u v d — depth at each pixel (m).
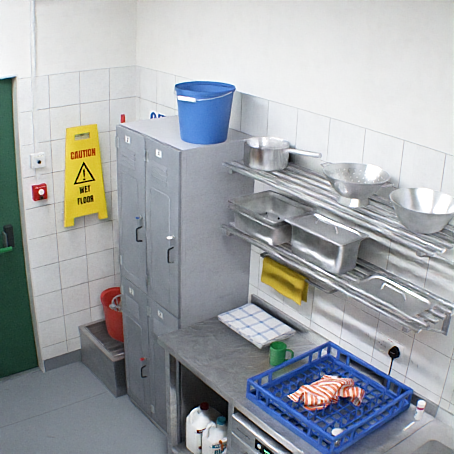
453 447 2.339
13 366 4.100
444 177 2.291
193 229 3.048
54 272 3.996
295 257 2.685
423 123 2.315
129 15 3.724
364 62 2.474
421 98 2.296
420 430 2.451
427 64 2.236
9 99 3.506
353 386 2.744
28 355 4.152
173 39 3.497
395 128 2.428
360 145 2.592
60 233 3.935
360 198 2.396
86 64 3.663
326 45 2.614
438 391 2.508
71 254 4.035
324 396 2.571
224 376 2.792
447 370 2.452
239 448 2.643
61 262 4.007
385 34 2.356
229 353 2.965
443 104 2.223
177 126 3.255
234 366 2.867
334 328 2.951
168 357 3.085
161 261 3.187
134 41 3.810
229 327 3.181
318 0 2.586
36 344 4.153
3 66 3.339
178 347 2.993
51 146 3.701
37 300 3.979
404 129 2.394
